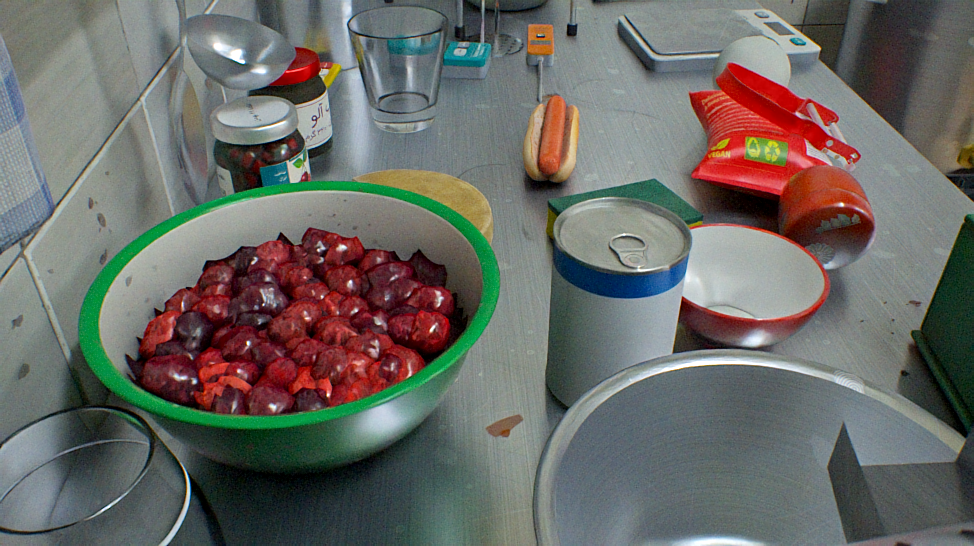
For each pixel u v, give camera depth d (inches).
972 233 18.77
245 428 13.66
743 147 25.60
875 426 14.91
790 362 15.50
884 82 48.37
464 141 30.98
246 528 16.42
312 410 14.07
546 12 43.99
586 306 17.02
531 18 43.15
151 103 23.34
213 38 24.91
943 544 4.91
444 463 17.82
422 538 16.21
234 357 16.86
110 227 20.29
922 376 20.09
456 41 40.21
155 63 23.81
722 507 16.21
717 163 25.52
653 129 31.83
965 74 45.68
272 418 13.80
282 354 16.78
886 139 31.05
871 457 15.10
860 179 28.44
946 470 9.50
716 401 15.96
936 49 45.62
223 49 25.15
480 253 18.03
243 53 25.43
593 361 17.75
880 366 20.40
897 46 46.99
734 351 15.74
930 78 46.52
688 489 16.19
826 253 23.12
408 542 16.14
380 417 15.02
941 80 46.30
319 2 34.92
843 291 23.01
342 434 14.83
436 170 29.05
